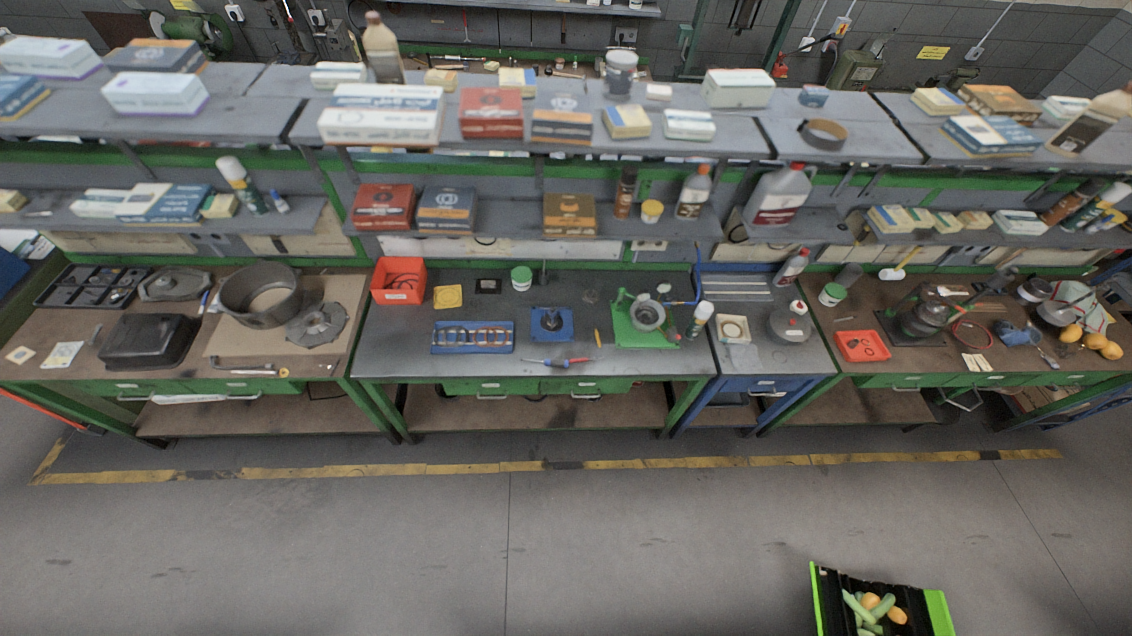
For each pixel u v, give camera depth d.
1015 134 1.443
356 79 1.408
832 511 2.345
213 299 1.821
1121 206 1.904
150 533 2.077
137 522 2.101
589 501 2.295
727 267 2.118
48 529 2.060
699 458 2.473
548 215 1.563
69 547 2.022
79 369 1.615
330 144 1.284
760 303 2.032
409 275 1.991
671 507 2.304
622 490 2.340
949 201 1.836
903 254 2.065
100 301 1.788
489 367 1.733
